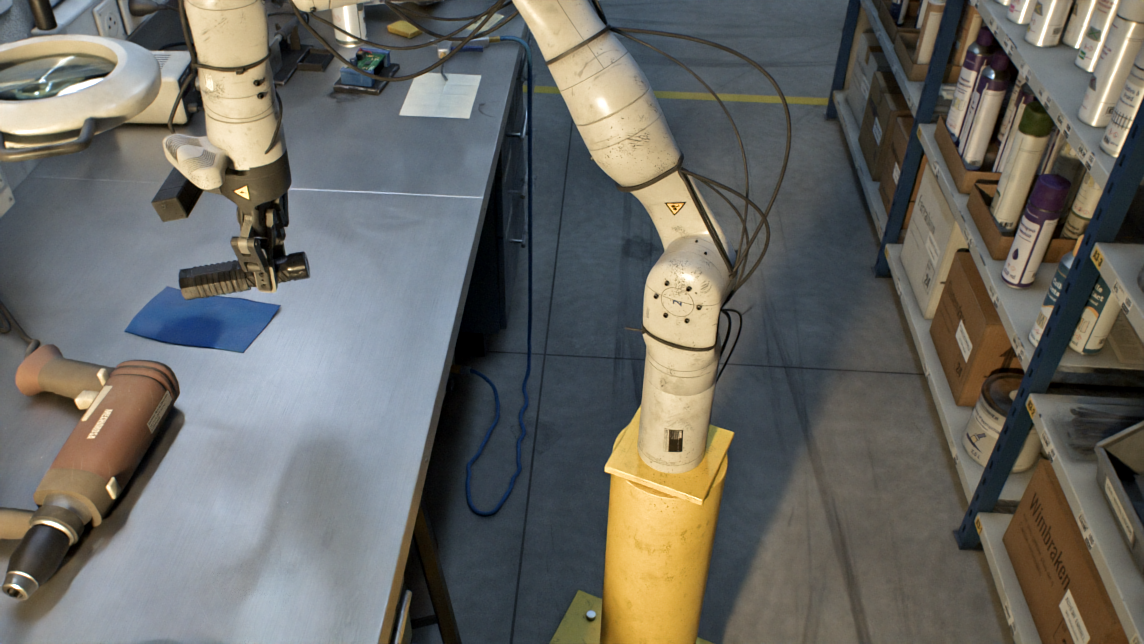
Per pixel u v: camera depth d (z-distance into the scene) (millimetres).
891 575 2067
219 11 864
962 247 2402
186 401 1173
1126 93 1581
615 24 4330
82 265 1381
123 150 1634
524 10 1043
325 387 1196
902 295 2640
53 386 1144
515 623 1961
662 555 1359
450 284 1362
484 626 1954
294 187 1553
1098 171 1619
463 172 1597
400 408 1170
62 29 936
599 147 1064
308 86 1830
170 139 983
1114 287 1548
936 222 2481
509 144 2360
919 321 2541
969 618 1988
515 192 2362
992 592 2038
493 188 2242
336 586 973
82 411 1156
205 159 960
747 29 4312
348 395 1185
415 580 2037
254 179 997
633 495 1309
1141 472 1645
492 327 2505
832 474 2286
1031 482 1873
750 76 3942
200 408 1164
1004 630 1968
